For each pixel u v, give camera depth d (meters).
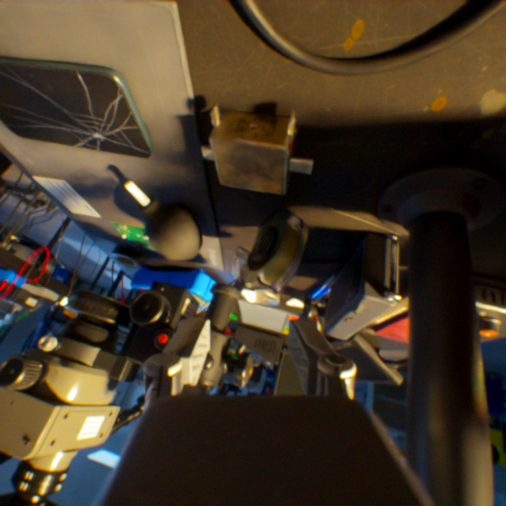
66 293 1.456
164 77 0.173
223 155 0.182
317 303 0.460
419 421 0.134
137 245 0.443
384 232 0.251
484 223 0.199
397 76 0.139
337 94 0.156
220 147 0.176
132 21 0.149
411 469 0.129
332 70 0.139
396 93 0.146
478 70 0.128
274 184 0.193
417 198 0.189
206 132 0.207
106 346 0.350
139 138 0.216
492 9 0.104
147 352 0.316
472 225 0.201
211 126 0.201
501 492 4.759
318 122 0.174
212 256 0.402
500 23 0.111
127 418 0.929
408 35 0.124
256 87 0.165
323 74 0.148
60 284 1.400
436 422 0.128
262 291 0.450
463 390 0.130
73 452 0.303
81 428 0.308
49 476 0.281
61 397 0.289
